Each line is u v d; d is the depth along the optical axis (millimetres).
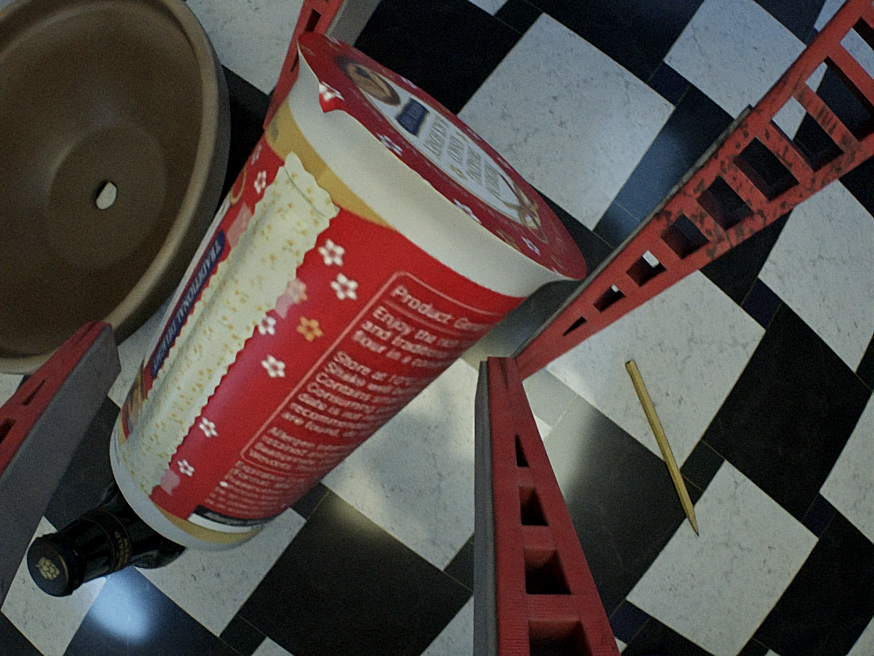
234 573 440
